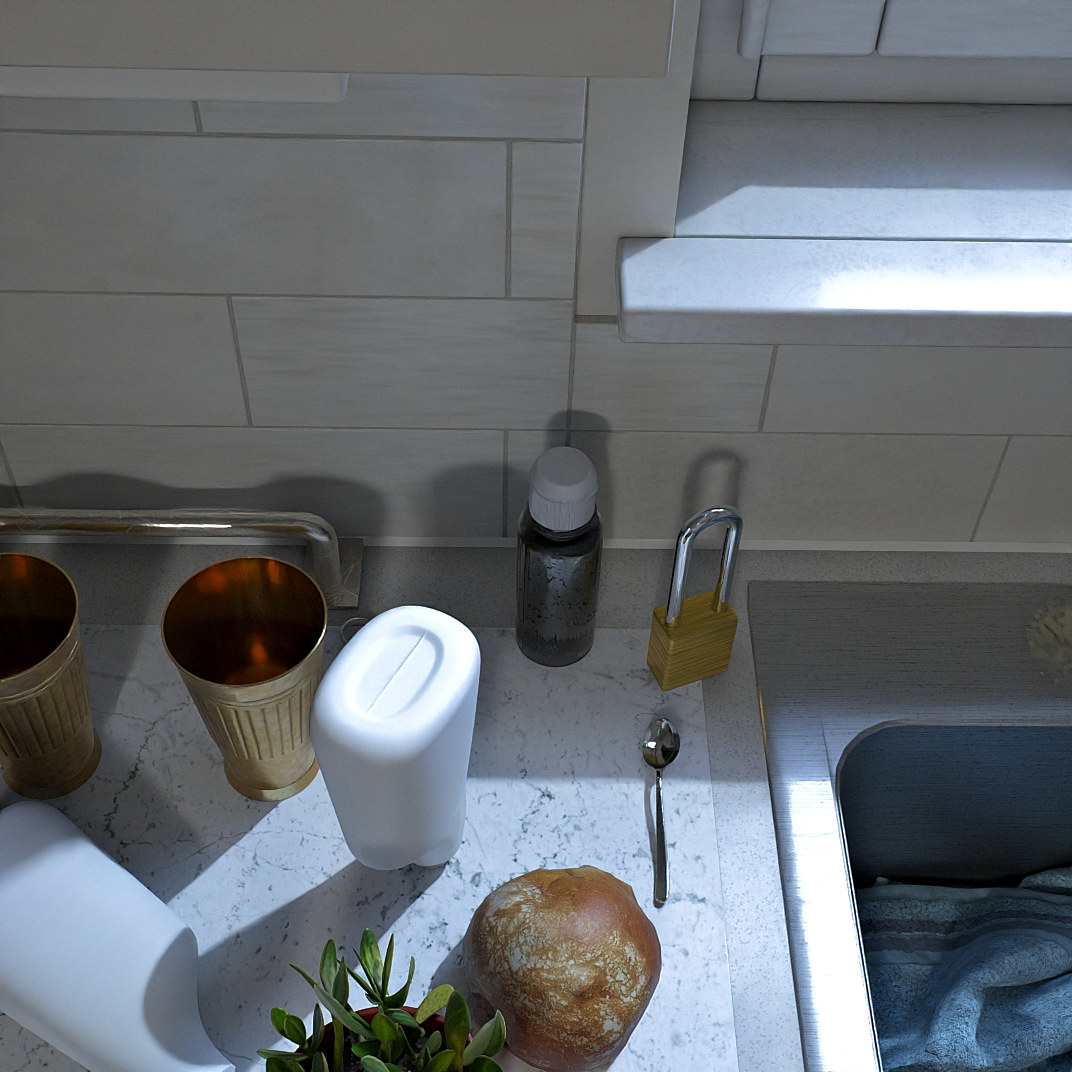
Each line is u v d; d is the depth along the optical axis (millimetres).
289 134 743
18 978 732
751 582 962
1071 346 782
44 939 738
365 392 875
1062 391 879
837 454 918
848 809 943
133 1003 727
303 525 892
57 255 797
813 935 805
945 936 983
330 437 903
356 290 817
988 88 872
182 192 767
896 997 957
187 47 344
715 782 867
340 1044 653
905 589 958
